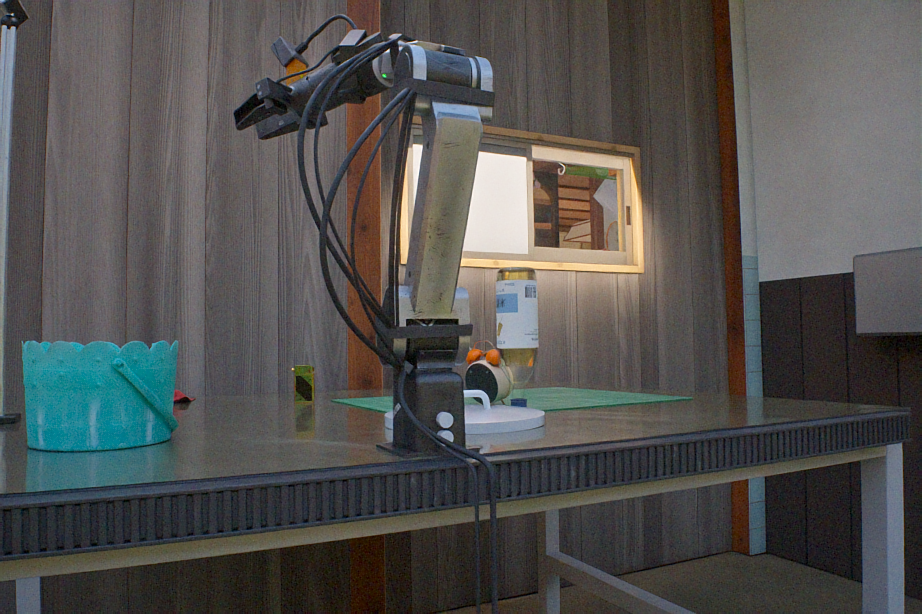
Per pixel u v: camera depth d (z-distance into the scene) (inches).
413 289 28.95
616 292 96.39
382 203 82.07
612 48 98.48
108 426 30.38
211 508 22.84
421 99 27.18
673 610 59.16
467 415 36.88
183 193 65.39
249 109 38.84
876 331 81.06
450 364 29.99
